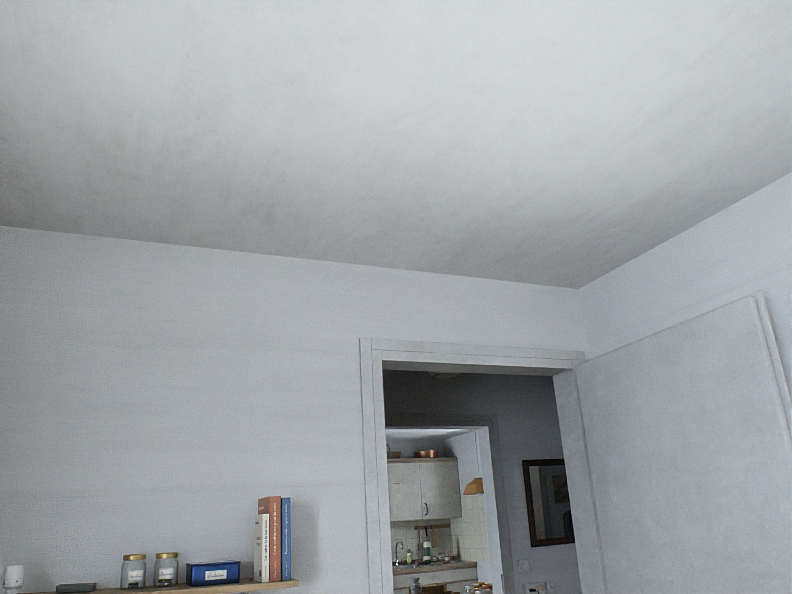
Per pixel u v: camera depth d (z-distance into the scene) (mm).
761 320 1833
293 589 1937
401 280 2494
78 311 1963
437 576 6954
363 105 1504
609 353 2426
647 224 2242
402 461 7527
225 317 2153
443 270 2550
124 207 1898
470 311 2578
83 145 1579
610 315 2653
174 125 1529
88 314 1972
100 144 1580
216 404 2040
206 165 1709
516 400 4451
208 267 2190
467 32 1292
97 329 1968
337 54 1332
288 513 1824
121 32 1226
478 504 7277
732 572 1817
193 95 1427
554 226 2214
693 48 1368
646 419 2211
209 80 1382
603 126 1643
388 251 2337
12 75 1314
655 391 2181
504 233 2246
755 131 1698
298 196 1905
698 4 1242
